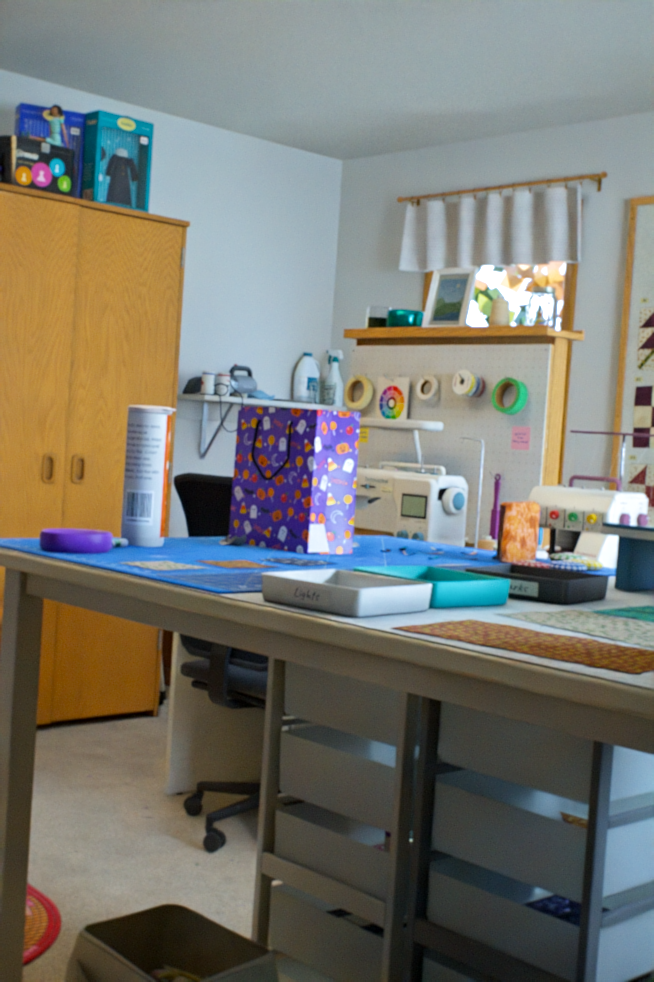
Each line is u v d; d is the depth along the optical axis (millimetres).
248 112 5389
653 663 1213
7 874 1960
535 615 1508
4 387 4388
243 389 5748
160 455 2025
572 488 3026
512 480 3824
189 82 4980
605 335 5103
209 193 5691
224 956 1992
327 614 1408
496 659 1208
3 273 4355
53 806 3718
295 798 2291
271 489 2140
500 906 1881
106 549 1882
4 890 1959
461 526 3369
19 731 1956
